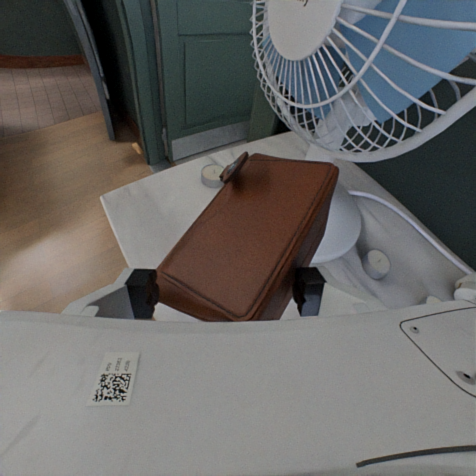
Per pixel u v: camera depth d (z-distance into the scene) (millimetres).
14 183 1432
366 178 413
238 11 1093
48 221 1277
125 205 311
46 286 1046
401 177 367
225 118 1681
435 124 111
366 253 309
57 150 1693
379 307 77
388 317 60
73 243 1214
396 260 308
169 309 238
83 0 1574
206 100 1459
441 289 286
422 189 342
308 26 124
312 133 483
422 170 329
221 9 1042
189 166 370
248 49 1317
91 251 1202
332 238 289
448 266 313
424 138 120
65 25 2668
